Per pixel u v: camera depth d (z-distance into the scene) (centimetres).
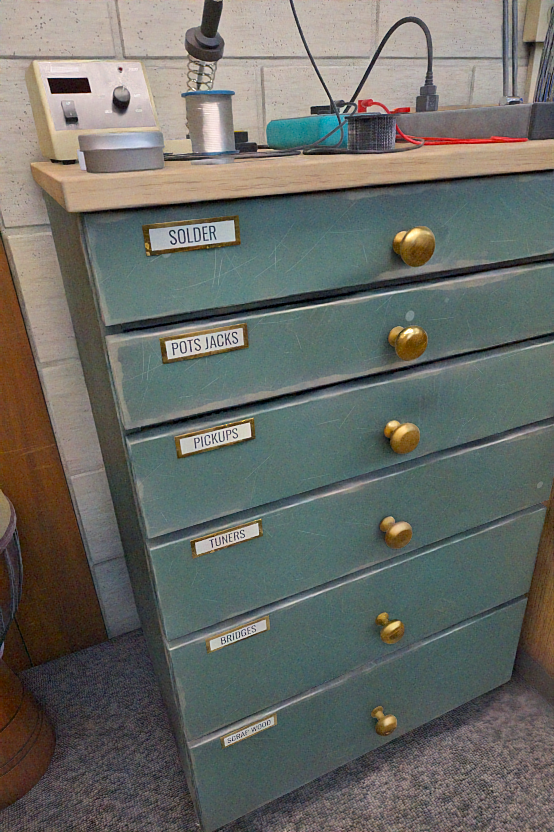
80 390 91.7
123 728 97.8
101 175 37.0
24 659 108.5
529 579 82.6
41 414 90.6
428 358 56.8
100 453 97.7
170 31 76.7
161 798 87.1
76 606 108.5
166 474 49.5
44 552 100.9
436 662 81.2
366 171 44.5
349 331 51.4
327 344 51.0
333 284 48.7
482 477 68.2
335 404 54.2
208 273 43.7
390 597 70.3
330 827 82.4
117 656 111.6
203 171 39.4
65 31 72.0
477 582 77.2
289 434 53.4
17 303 82.4
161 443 48.1
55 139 58.4
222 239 43.0
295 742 74.6
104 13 72.9
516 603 83.9
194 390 47.3
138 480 48.6
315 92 88.0
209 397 48.2
